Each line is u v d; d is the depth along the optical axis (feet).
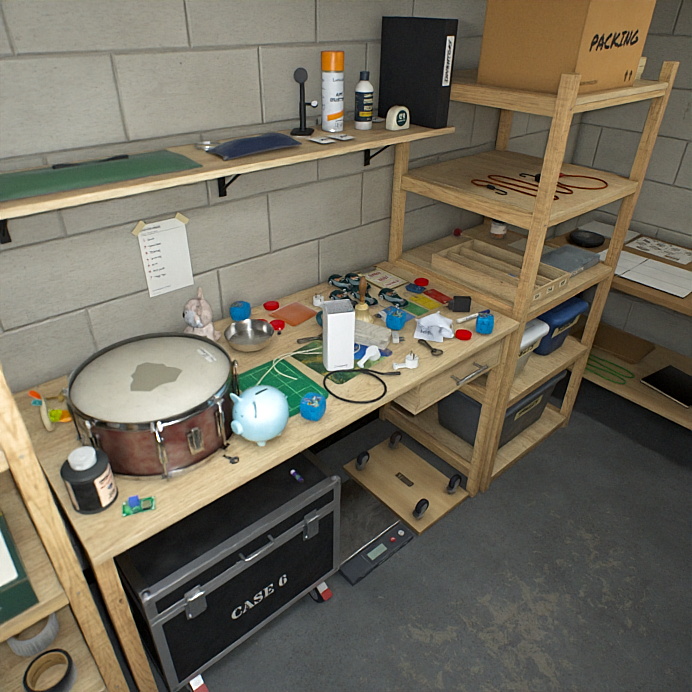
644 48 8.038
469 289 6.491
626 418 8.820
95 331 4.991
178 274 5.302
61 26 3.866
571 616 5.960
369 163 6.320
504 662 5.535
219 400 3.883
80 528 3.539
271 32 4.904
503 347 6.050
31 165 4.102
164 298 5.318
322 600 5.917
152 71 4.385
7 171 3.995
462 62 6.664
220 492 3.859
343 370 5.049
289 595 5.482
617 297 9.654
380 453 7.922
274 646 5.637
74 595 3.412
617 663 5.543
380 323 5.837
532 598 6.133
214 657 5.050
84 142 4.275
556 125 4.926
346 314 4.781
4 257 4.242
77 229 4.513
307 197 5.959
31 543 3.628
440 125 5.557
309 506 5.044
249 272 5.866
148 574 4.290
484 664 5.515
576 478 7.691
